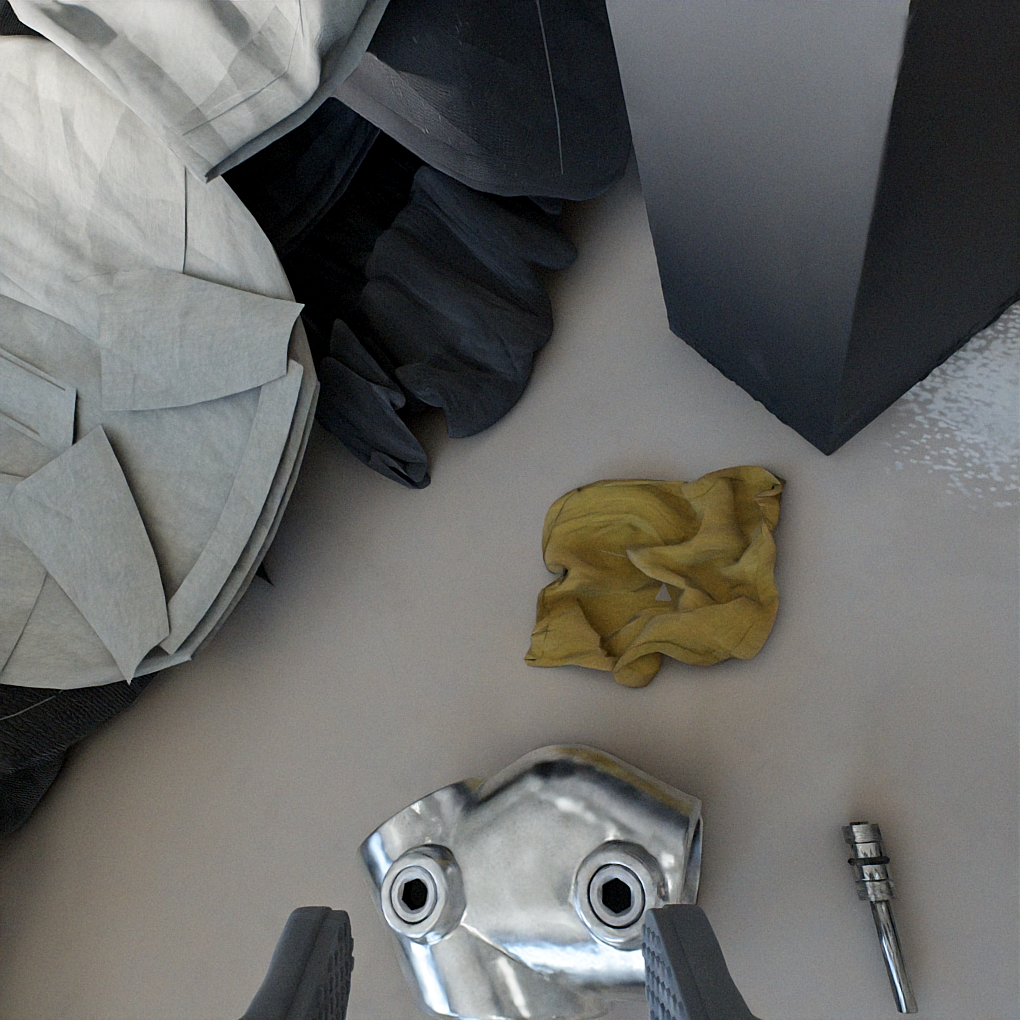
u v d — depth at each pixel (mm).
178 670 396
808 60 170
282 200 336
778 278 248
